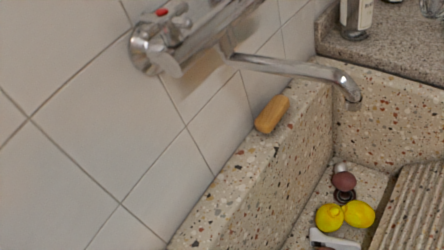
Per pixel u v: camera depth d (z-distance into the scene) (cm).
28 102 21.9
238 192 51.3
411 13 74.2
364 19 62.7
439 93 62.7
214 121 47.2
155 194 41.3
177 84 37.2
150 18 26.5
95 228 33.9
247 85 51.4
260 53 50.9
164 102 36.5
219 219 49.0
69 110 25.8
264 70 36.1
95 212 33.1
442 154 75.0
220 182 52.2
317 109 67.0
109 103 29.6
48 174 26.2
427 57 65.2
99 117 29.1
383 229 74.0
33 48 20.3
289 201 72.8
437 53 66.1
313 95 62.4
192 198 49.6
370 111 72.6
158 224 44.1
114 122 31.1
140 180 37.9
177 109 39.1
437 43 67.9
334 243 76.3
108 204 34.5
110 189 34.0
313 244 78.7
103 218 34.5
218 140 50.1
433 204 68.4
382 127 75.5
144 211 40.5
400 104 67.3
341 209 76.9
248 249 61.0
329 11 65.0
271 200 62.7
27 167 24.0
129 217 38.4
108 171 32.8
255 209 57.3
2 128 20.6
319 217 76.0
